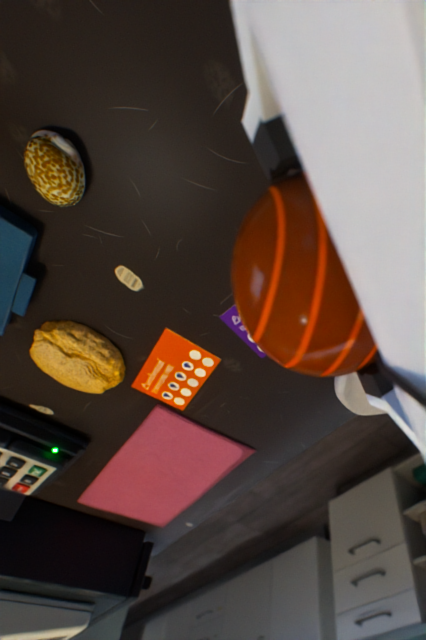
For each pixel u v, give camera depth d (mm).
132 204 251
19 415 375
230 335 333
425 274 55
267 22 55
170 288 296
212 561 2855
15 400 373
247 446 451
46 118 218
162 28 195
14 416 372
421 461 1826
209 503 543
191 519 575
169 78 208
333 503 2046
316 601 2118
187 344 336
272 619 2312
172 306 308
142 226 262
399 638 1398
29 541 475
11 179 239
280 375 372
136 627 3822
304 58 52
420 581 1523
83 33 195
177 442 433
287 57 55
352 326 103
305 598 2191
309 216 93
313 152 62
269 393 389
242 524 2443
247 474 495
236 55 203
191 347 339
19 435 376
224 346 341
